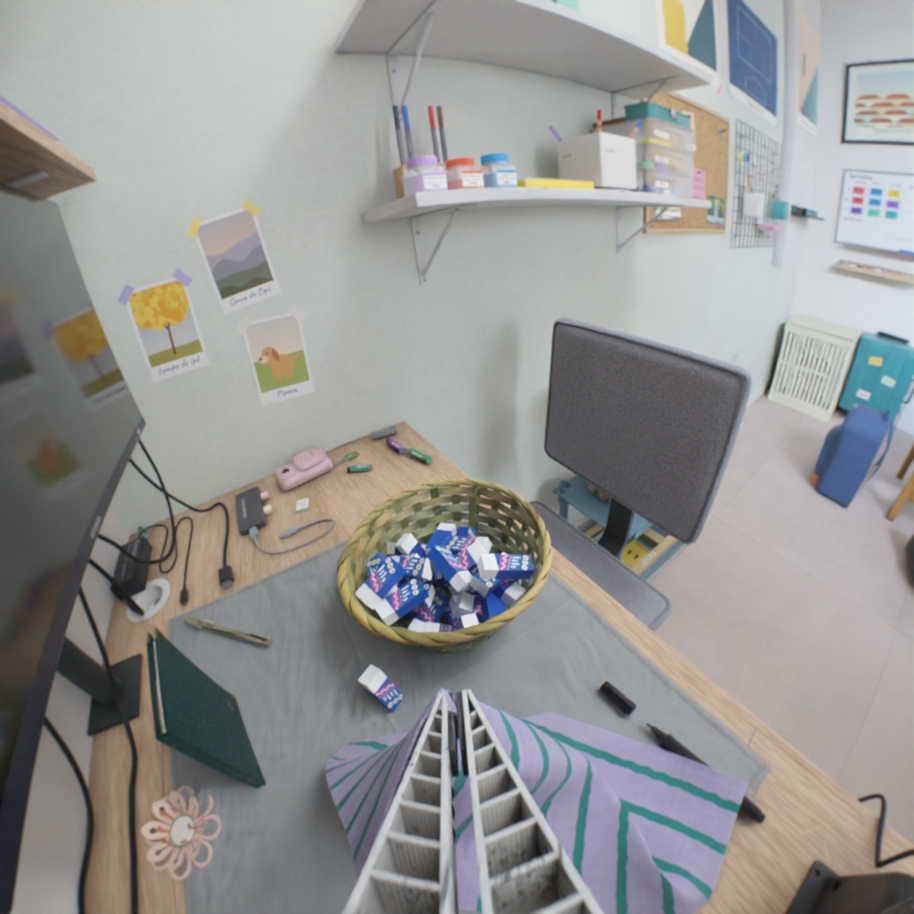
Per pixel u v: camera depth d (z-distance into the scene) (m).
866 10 0.803
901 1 0.662
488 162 0.474
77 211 0.342
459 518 0.450
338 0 0.375
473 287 0.745
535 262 0.797
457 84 0.534
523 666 0.326
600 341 0.628
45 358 0.229
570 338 0.685
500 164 0.486
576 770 0.200
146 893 0.149
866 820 0.138
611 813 0.195
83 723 0.257
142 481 0.545
